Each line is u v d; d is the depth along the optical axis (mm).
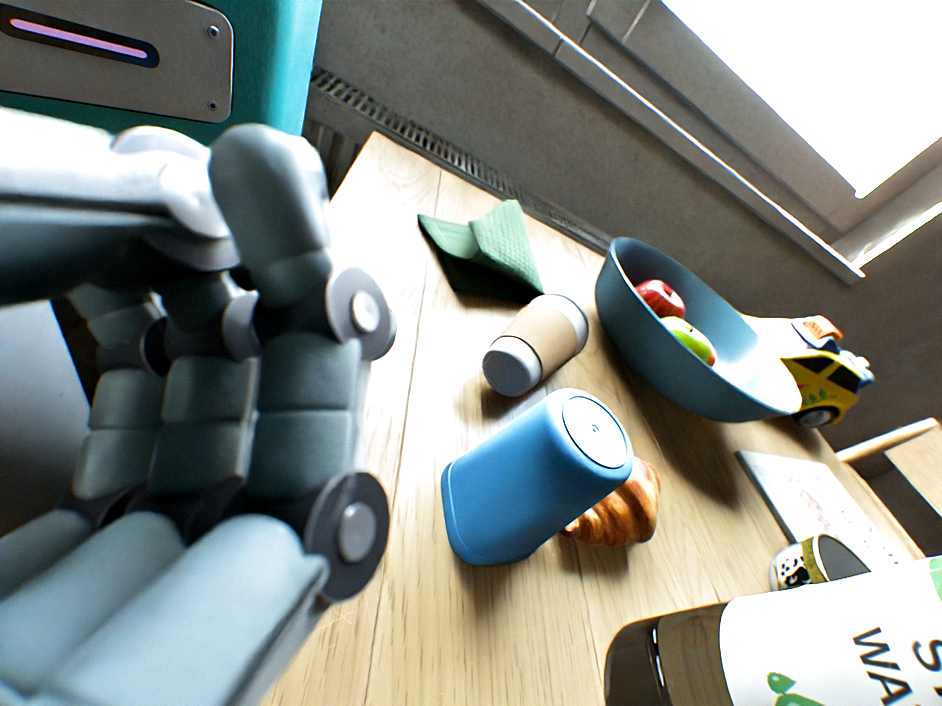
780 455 500
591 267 602
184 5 123
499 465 178
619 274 381
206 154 51
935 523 1562
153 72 130
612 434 170
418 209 431
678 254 863
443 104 635
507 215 408
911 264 900
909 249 869
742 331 517
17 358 249
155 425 59
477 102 635
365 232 349
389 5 544
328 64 592
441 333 310
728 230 822
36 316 256
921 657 106
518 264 372
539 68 603
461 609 184
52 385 291
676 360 345
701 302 547
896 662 110
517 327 287
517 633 190
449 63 595
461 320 336
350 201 370
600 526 230
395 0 540
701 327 547
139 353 59
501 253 358
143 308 60
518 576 209
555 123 661
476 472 193
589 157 703
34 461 306
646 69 687
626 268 523
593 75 583
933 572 118
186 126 149
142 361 59
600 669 200
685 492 339
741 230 822
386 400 241
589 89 625
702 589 273
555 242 593
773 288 943
